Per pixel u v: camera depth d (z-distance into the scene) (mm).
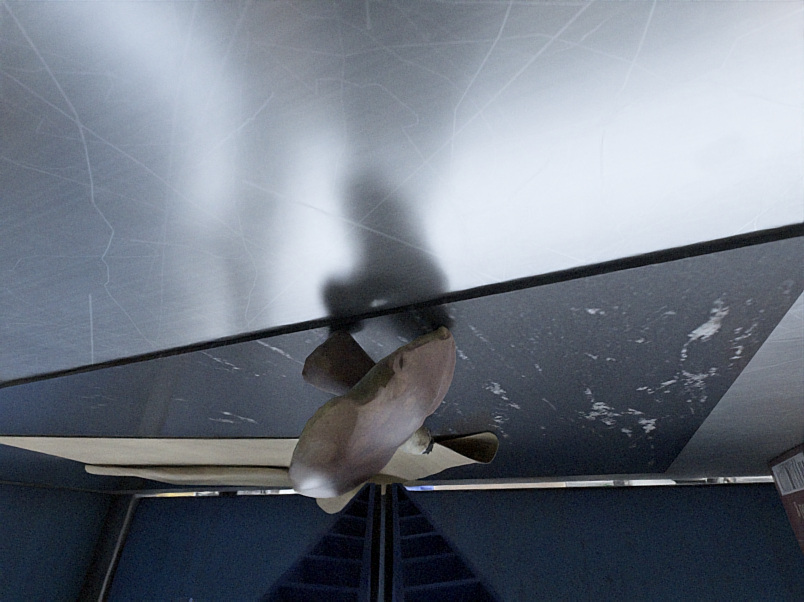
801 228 83
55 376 168
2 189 78
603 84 58
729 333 121
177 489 598
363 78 58
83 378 167
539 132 65
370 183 75
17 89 60
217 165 72
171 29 53
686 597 366
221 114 63
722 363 141
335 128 65
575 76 57
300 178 74
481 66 56
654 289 101
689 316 112
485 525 457
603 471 360
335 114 63
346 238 89
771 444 262
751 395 177
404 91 60
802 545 284
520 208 80
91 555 645
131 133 67
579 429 228
